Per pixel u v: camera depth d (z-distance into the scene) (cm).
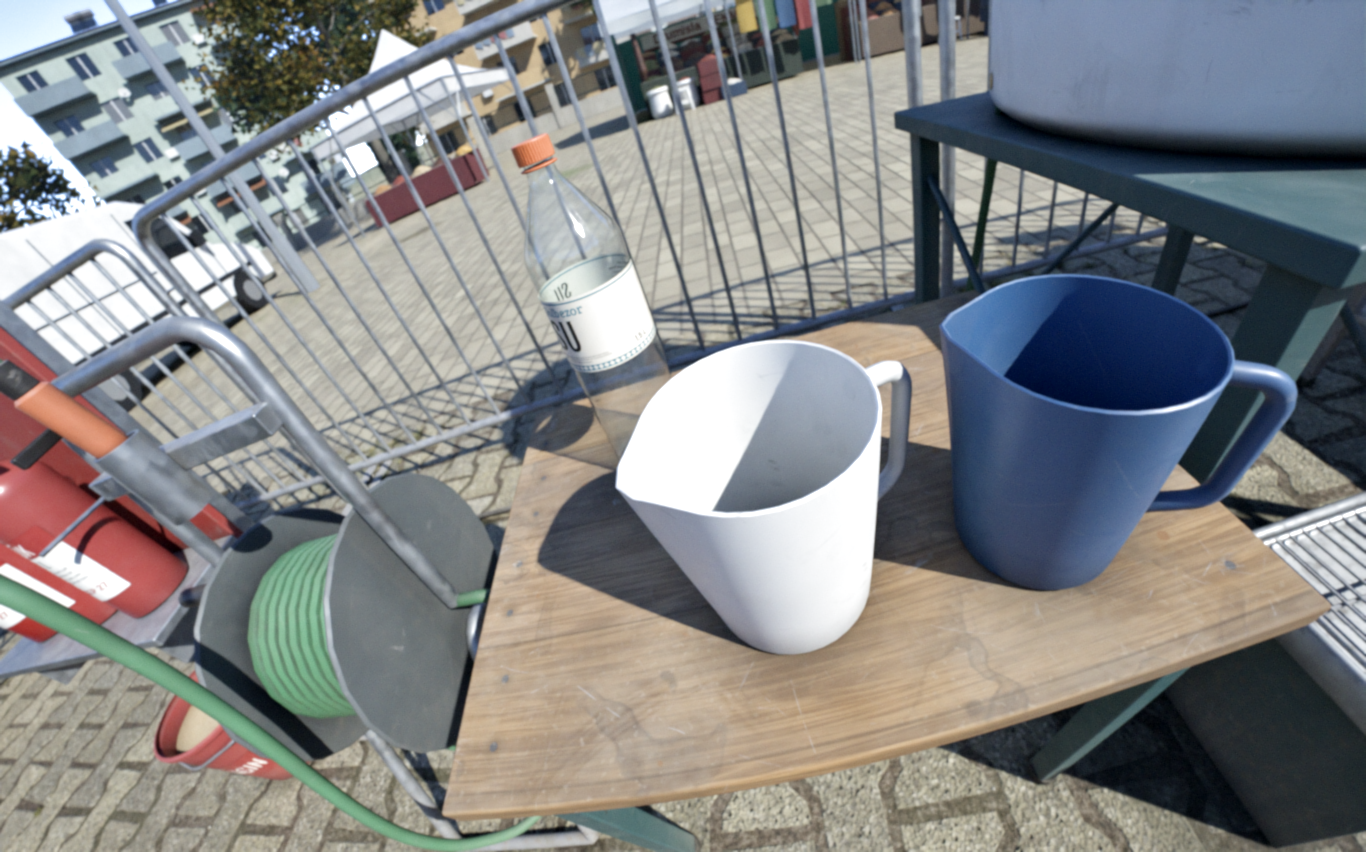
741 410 34.3
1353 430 78.2
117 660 31.1
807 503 21.0
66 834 90.5
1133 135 37.8
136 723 113.3
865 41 94.9
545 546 47.0
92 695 127.2
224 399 133.9
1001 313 29.8
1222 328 109.5
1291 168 29.3
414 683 48.3
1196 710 55.1
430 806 68.5
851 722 28.0
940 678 28.3
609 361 41.4
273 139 92.5
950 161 111.4
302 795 86.2
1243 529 27.9
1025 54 45.2
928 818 60.5
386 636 46.5
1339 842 43.2
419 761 86.8
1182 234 86.2
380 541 49.5
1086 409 19.7
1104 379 29.3
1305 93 26.8
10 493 48.5
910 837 59.4
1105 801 54.7
